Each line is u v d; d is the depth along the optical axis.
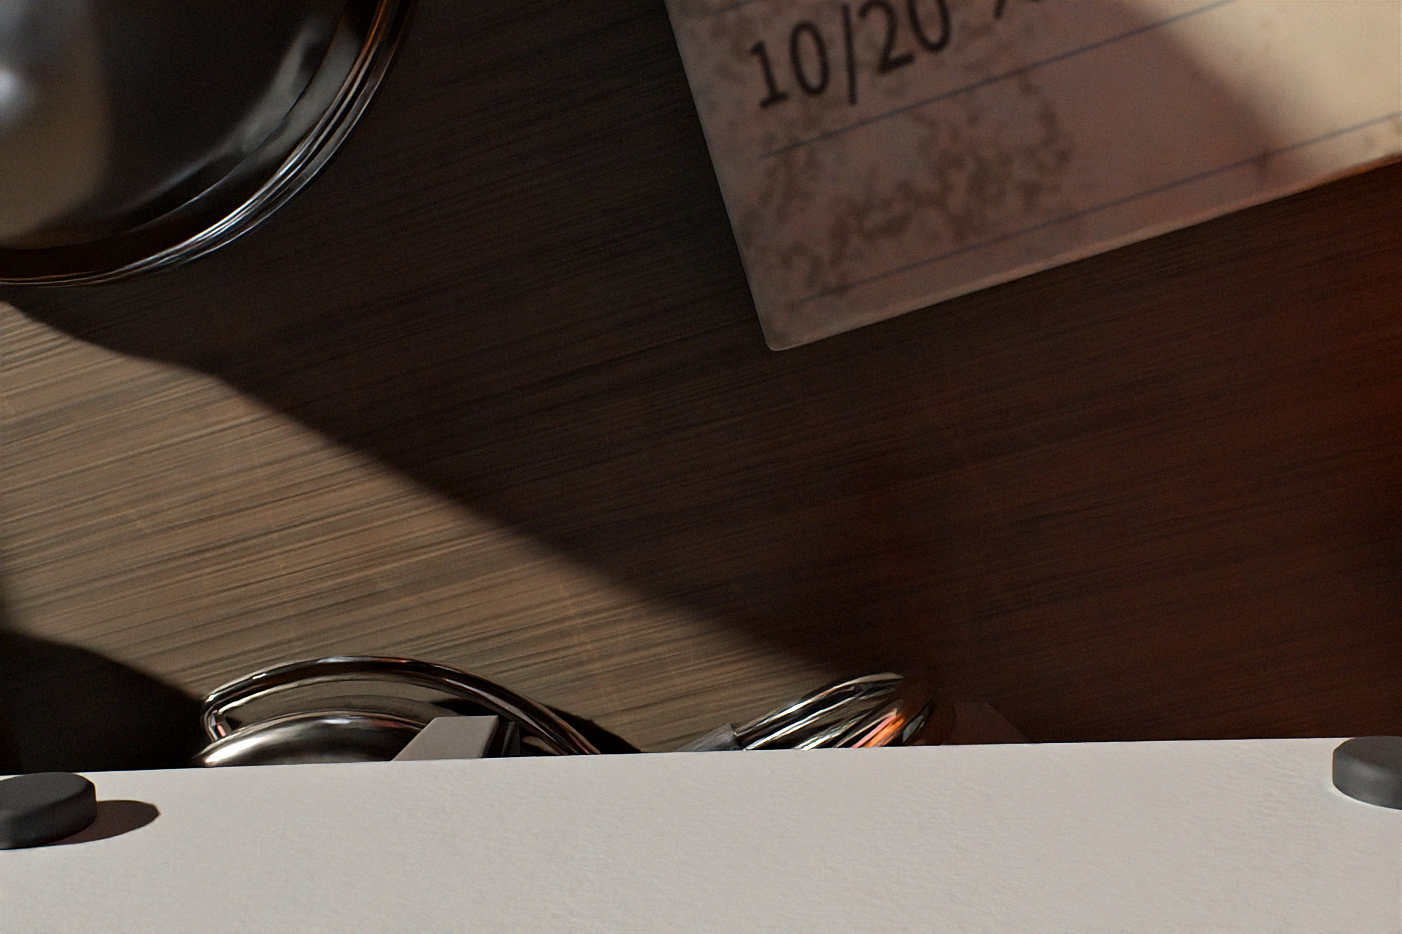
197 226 0.167
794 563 0.169
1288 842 0.074
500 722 0.176
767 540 0.169
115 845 0.078
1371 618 0.160
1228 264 0.159
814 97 0.153
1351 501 0.160
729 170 0.155
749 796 0.081
